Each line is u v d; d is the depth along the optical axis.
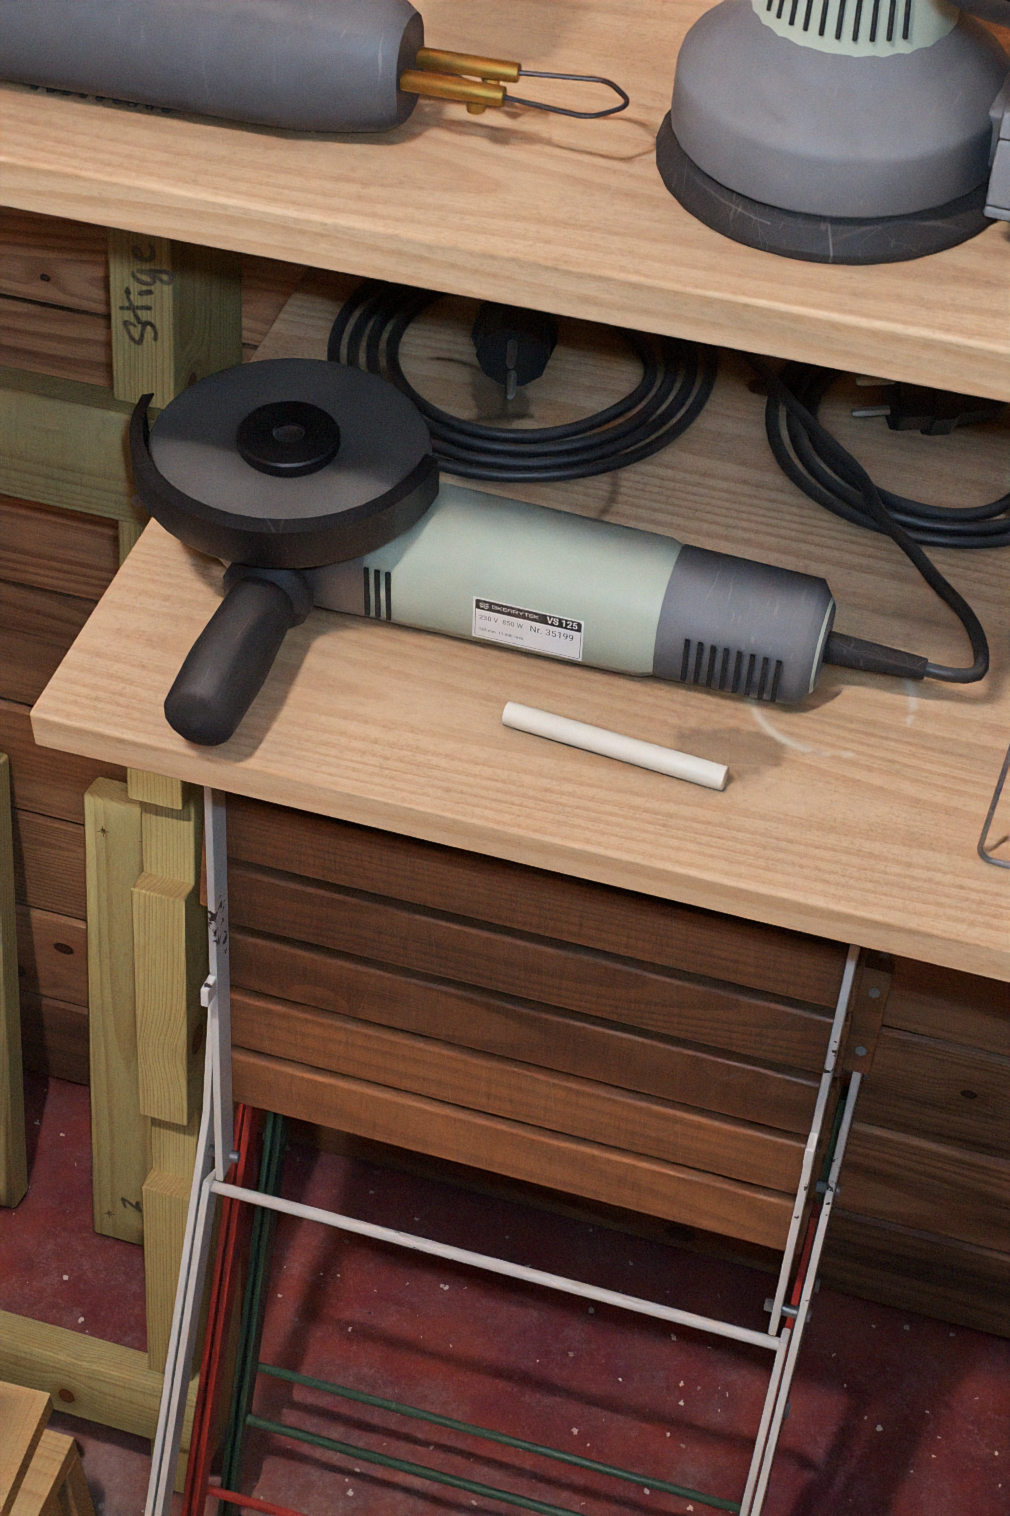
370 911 1.318
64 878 1.835
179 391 1.214
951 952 0.926
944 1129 1.720
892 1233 1.839
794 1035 1.278
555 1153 1.395
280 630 0.985
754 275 0.739
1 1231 1.962
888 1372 1.882
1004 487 1.106
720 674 0.983
